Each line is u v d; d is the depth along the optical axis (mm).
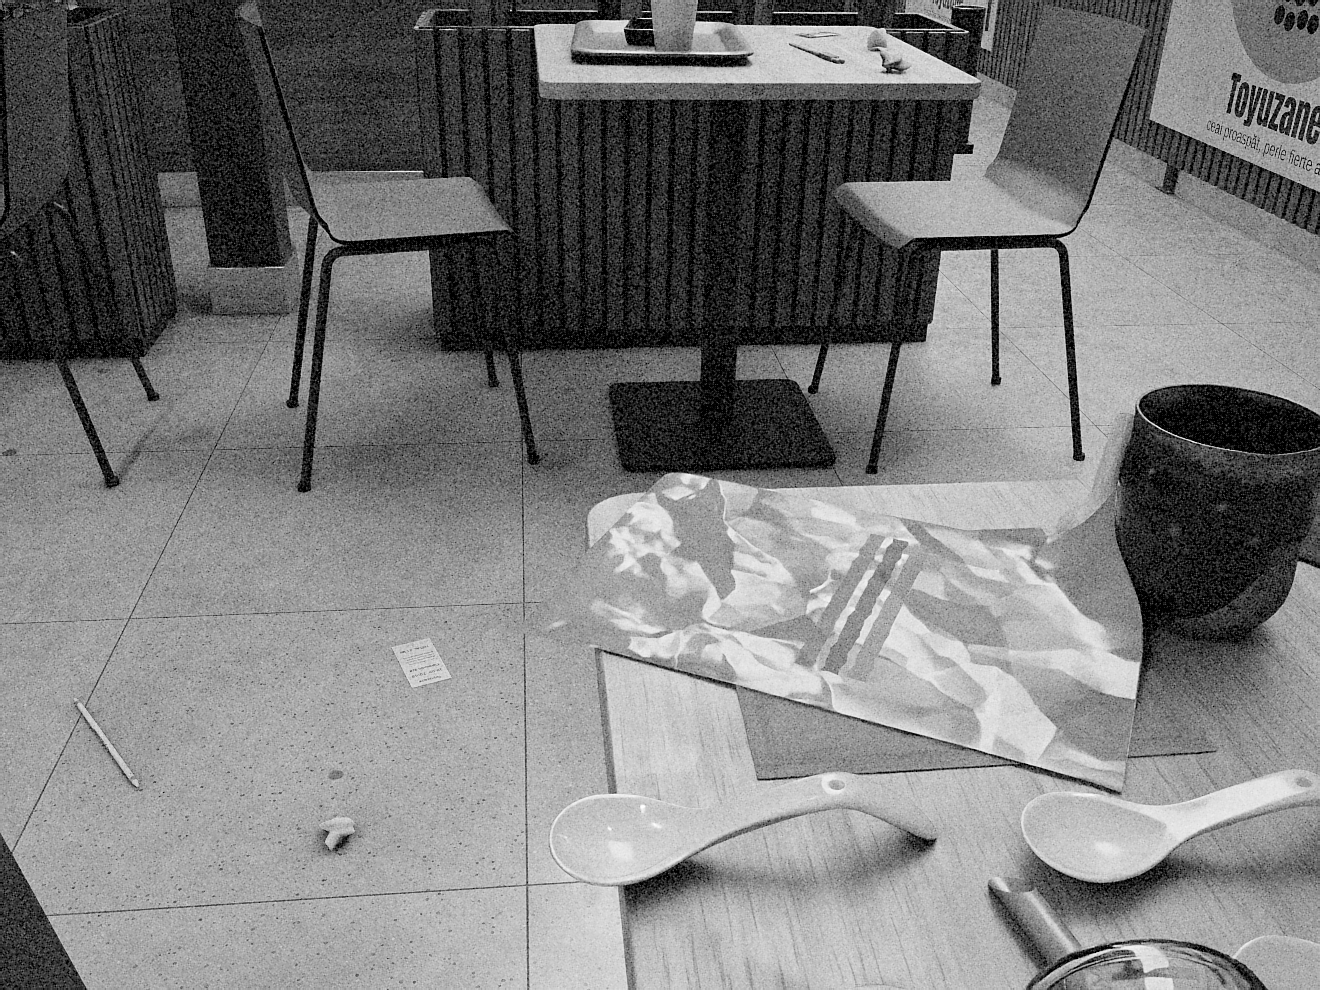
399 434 2483
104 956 1309
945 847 438
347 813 1509
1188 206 4246
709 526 641
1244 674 535
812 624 560
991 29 5958
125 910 1365
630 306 2880
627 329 2919
